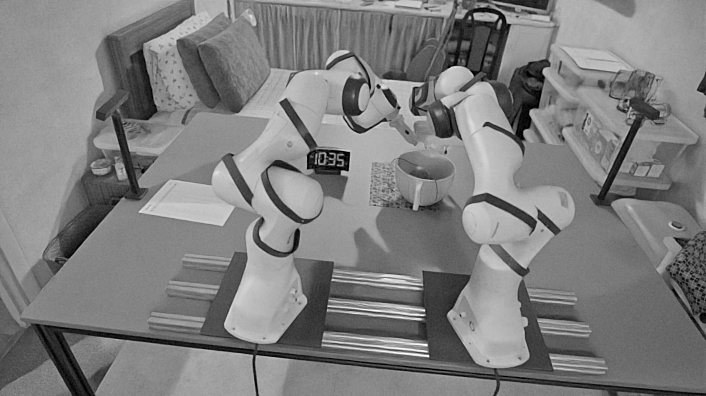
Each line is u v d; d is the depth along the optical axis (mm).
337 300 1138
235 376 1496
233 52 2383
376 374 1537
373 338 1046
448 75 1135
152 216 1421
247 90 2490
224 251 1307
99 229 1352
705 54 1989
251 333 1018
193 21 2574
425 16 3838
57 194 1911
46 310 1085
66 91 1898
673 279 1325
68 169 1966
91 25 2013
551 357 1032
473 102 977
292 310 1082
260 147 920
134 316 1090
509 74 4026
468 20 4096
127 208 1447
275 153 944
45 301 1108
